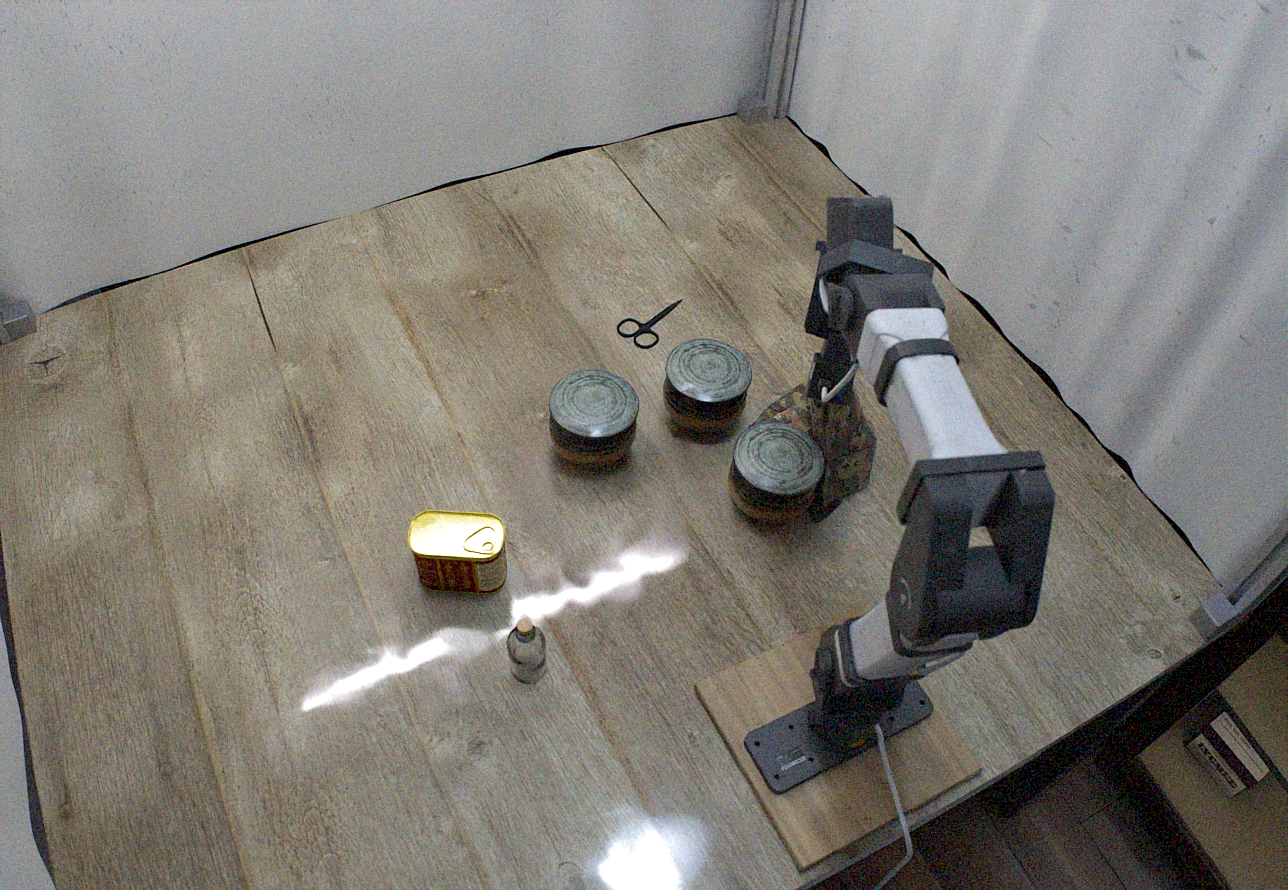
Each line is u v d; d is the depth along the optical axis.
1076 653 1.095
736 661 1.080
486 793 0.978
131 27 1.137
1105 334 1.219
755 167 1.623
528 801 0.975
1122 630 1.115
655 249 1.485
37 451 1.213
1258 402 1.031
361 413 1.271
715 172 1.609
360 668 1.056
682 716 1.039
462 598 1.114
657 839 0.957
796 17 1.556
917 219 1.510
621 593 1.127
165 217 1.364
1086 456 1.275
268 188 1.417
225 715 1.013
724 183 1.592
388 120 1.422
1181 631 1.115
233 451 1.226
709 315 1.403
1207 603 1.098
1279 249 0.941
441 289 1.416
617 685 1.058
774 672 1.058
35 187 1.233
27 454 1.209
